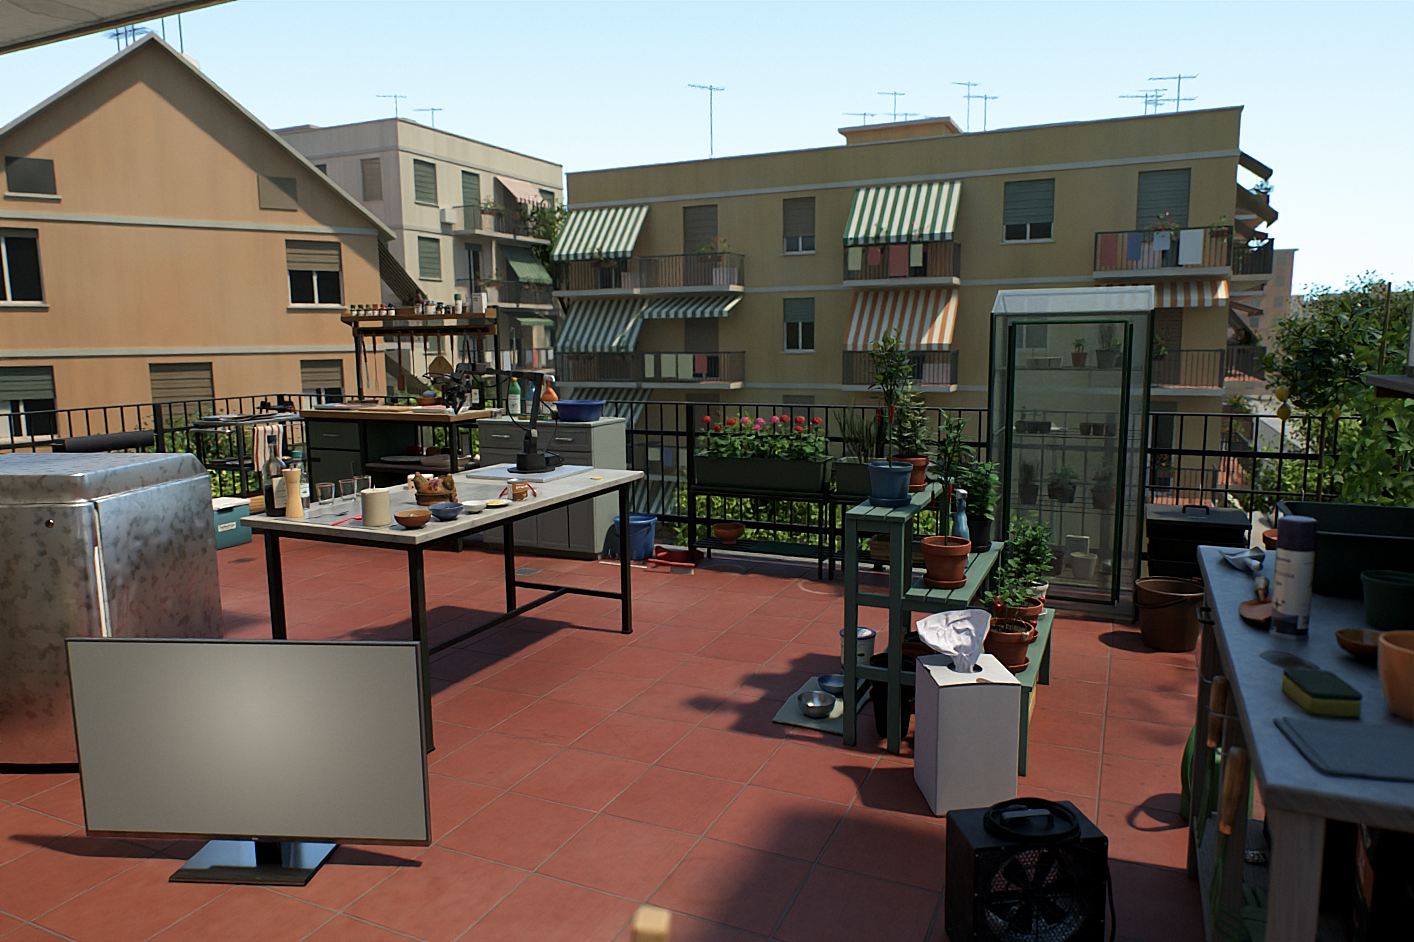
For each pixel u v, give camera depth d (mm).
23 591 2889
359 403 6588
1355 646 1452
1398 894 1653
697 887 2325
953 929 2086
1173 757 3003
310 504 3500
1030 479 4656
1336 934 1853
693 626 4419
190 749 2423
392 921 2203
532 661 3966
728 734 3216
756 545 5498
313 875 2385
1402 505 3081
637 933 702
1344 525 2087
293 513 3230
